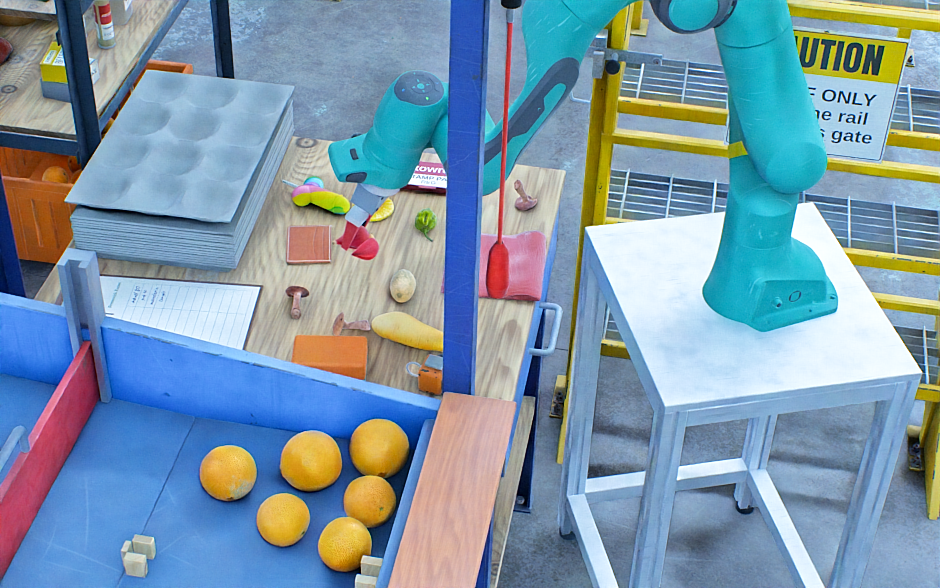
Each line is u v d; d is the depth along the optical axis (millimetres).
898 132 3319
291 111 2716
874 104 2839
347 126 4340
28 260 3839
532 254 2515
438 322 2405
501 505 2840
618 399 3502
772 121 2242
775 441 3410
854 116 2862
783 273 2464
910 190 4167
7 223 3043
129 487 2024
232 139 2597
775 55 2197
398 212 2625
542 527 3197
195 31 4726
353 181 2263
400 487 2042
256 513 2000
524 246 2534
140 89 2684
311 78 4533
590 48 2870
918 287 3844
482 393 2282
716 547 3167
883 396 2442
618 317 2556
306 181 2635
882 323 2512
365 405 2062
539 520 3212
